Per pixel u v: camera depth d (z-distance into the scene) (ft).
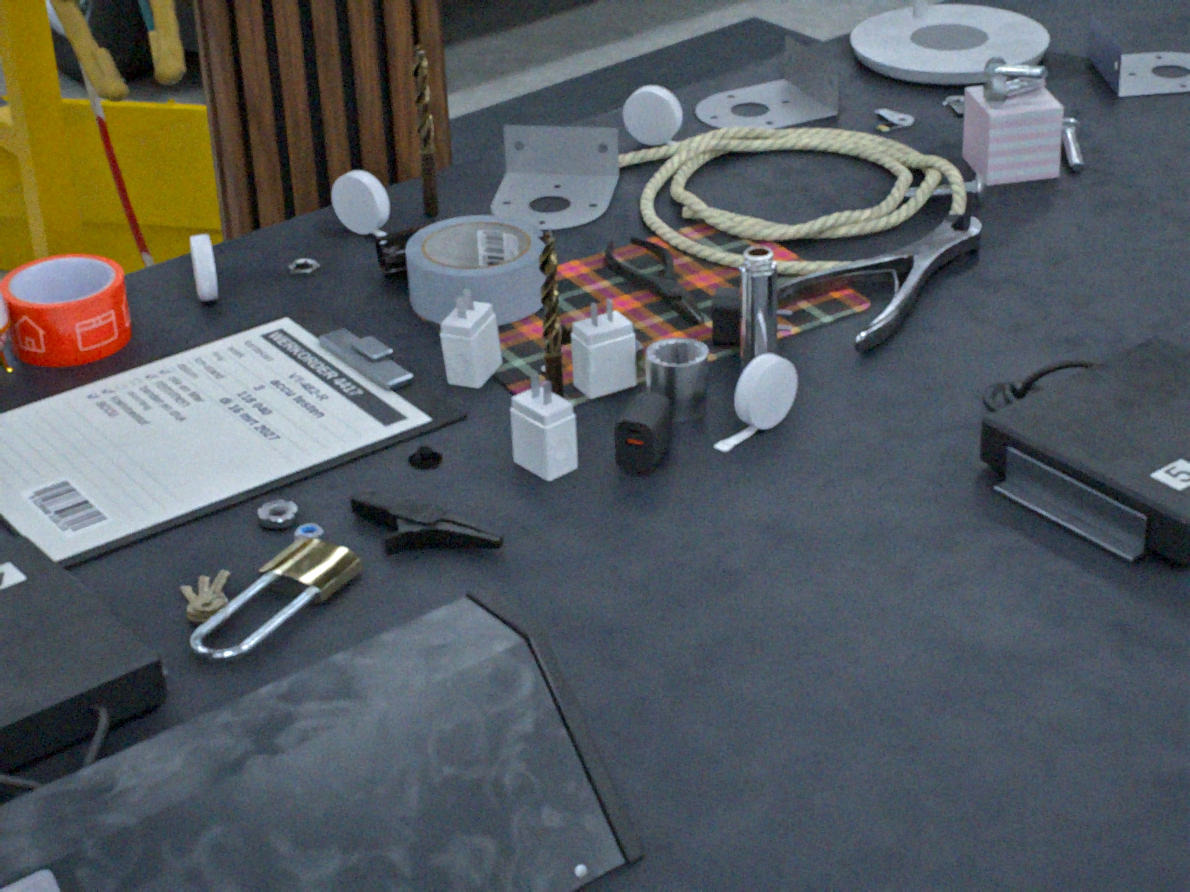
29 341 5.955
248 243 6.561
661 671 4.749
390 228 6.611
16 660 4.636
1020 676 4.688
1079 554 5.058
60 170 11.459
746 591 4.984
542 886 4.158
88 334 5.951
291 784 3.990
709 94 7.374
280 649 4.865
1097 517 5.104
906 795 4.383
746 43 16.872
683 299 6.079
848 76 7.460
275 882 3.937
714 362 5.862
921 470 5.380
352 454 5.520
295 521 5.293
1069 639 4.790
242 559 5.166
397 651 4.241
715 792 4.411
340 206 6.581
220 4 7.741
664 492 5.340
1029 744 4.500
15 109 11.312
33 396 5.843
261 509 5.289
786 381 5.550
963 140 6.990
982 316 6.020
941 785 4.404
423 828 4.081
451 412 5.674
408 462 5.490
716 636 4.846
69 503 5.375
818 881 4.186
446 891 4.073
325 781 4.019
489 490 5.376
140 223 13.683
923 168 6.769
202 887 3.878
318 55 7.860
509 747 4.192
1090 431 5.242
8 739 4.487
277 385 5.821
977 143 6.741
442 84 8.077
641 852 4.257
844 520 5.210
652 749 4.531
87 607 4.788
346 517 5.299
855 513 5.233
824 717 4.597
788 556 5.094
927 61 7.390
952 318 6.016
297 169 8.039
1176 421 5.265
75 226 11.627
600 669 4.762
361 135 8.027
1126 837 4.257
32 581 4.879
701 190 6.753
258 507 5.351
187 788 3.924
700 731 4.574
